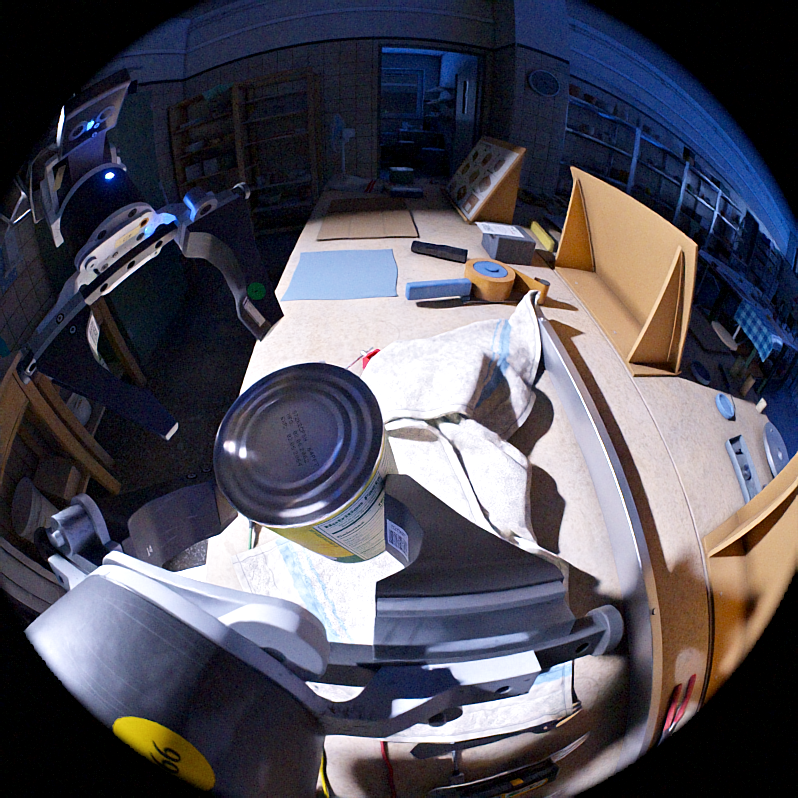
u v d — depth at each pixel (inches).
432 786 4.87
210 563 12.10
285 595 11.42
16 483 25.96
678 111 53.31
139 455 49.27
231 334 71.96
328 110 86.40
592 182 20.85
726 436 16.54
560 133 76.19
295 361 20.65
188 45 38.88
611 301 27.13
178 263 72.84
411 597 2.31
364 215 38.27
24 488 22.18
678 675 5.88
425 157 181.32
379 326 23.03
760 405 17.78
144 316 60.04
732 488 13.36
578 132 76.91
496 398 16.94
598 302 26.65
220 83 64.91
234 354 67.32
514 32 43.88
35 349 2.97
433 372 16.71
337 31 55.72
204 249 5.99
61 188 2.76
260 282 6.10
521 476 13.45
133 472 46.74
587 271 31.09
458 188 43.37
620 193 17.50
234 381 62.07
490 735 6.86
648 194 94.35
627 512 11.90
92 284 4.05
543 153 83.95
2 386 15.20
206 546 40.26
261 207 104.08
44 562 22.68
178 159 79.84
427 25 54.71
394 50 128.47
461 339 20.88
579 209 25.41
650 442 16.67
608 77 57.93
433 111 184.07
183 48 38.47
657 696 4.77
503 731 6.90
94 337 4.30
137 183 44.75
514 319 22.42
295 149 97.94
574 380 17.33
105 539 2.24
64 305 3.47
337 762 6.03
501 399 16.84
